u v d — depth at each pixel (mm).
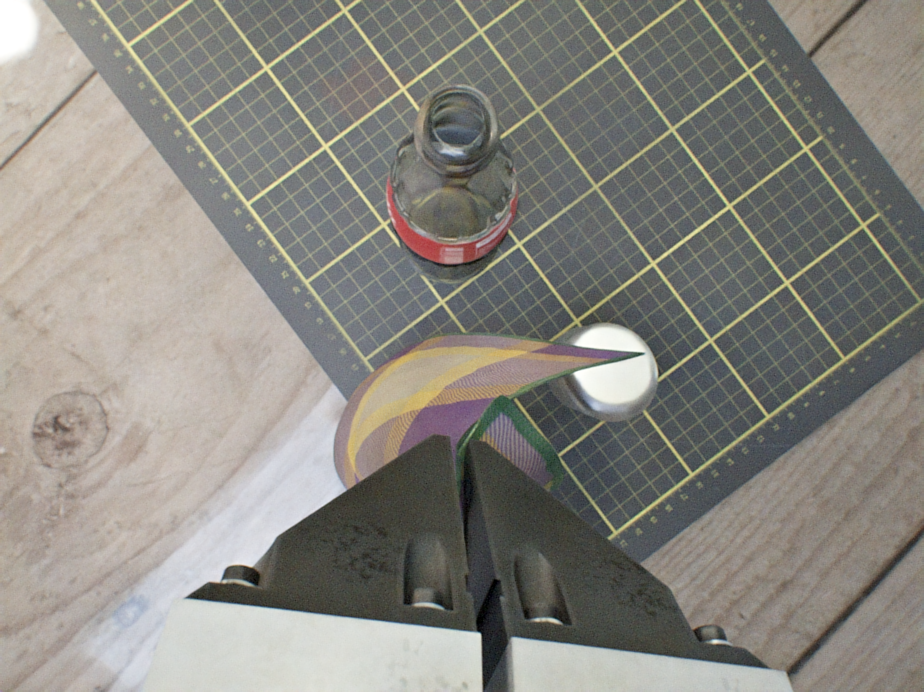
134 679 367
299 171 367
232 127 367
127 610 367
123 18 366
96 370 367
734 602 375
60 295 367
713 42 373
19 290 366
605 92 372
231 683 89
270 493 369
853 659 376
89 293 367
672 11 373
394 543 119
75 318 367
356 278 368
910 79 379
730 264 373
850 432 377
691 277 372
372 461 229
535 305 370
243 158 367
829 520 376
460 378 236
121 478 367
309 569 109
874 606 377
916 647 377
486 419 171
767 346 373
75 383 367
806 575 376
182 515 368
